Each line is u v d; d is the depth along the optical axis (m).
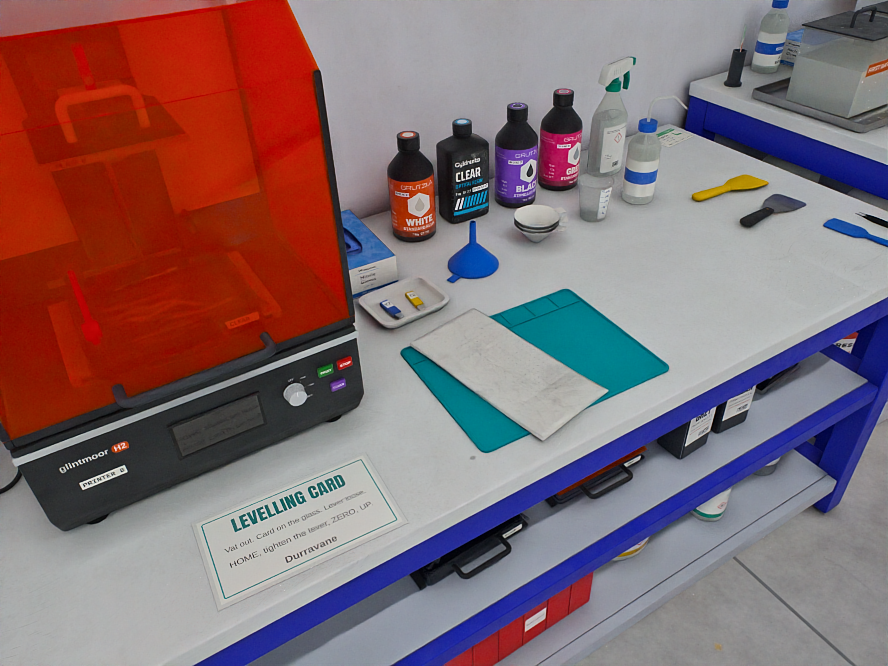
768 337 1.181
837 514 1.866
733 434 1.486
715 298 1.274
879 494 1.914
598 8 1.633
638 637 1.613
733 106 1.798
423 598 1.206
